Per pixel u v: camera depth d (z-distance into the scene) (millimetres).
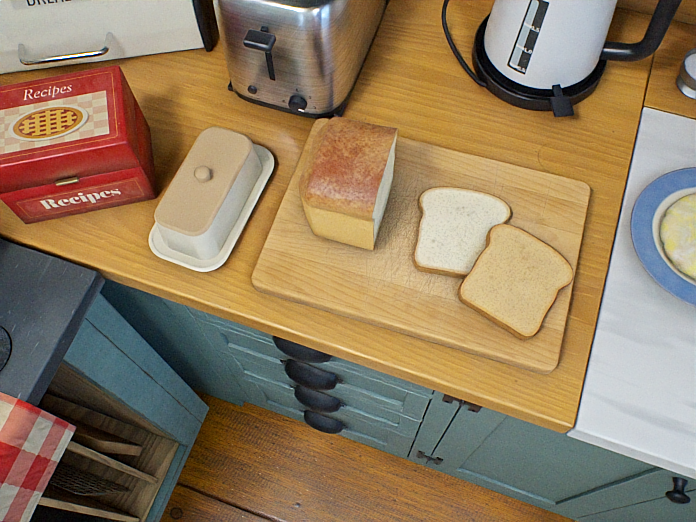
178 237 777
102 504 1394
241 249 823
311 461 1598
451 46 935
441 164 842
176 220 768
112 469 1470
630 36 949
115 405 1202
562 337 766
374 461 1594
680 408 729
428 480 1572
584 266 802
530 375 748
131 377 1089
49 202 812
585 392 739
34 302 801
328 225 763
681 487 873
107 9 886
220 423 1641
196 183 789
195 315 1007
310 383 1044
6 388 757
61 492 1257
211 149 808
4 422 738
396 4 985
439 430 1121
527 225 802
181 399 1353
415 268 783
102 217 847
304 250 796
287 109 883
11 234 840
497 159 868
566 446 960
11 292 807
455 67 933
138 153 791
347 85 872
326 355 901
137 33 915
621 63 929
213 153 806
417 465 1587
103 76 783
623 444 715
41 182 774
